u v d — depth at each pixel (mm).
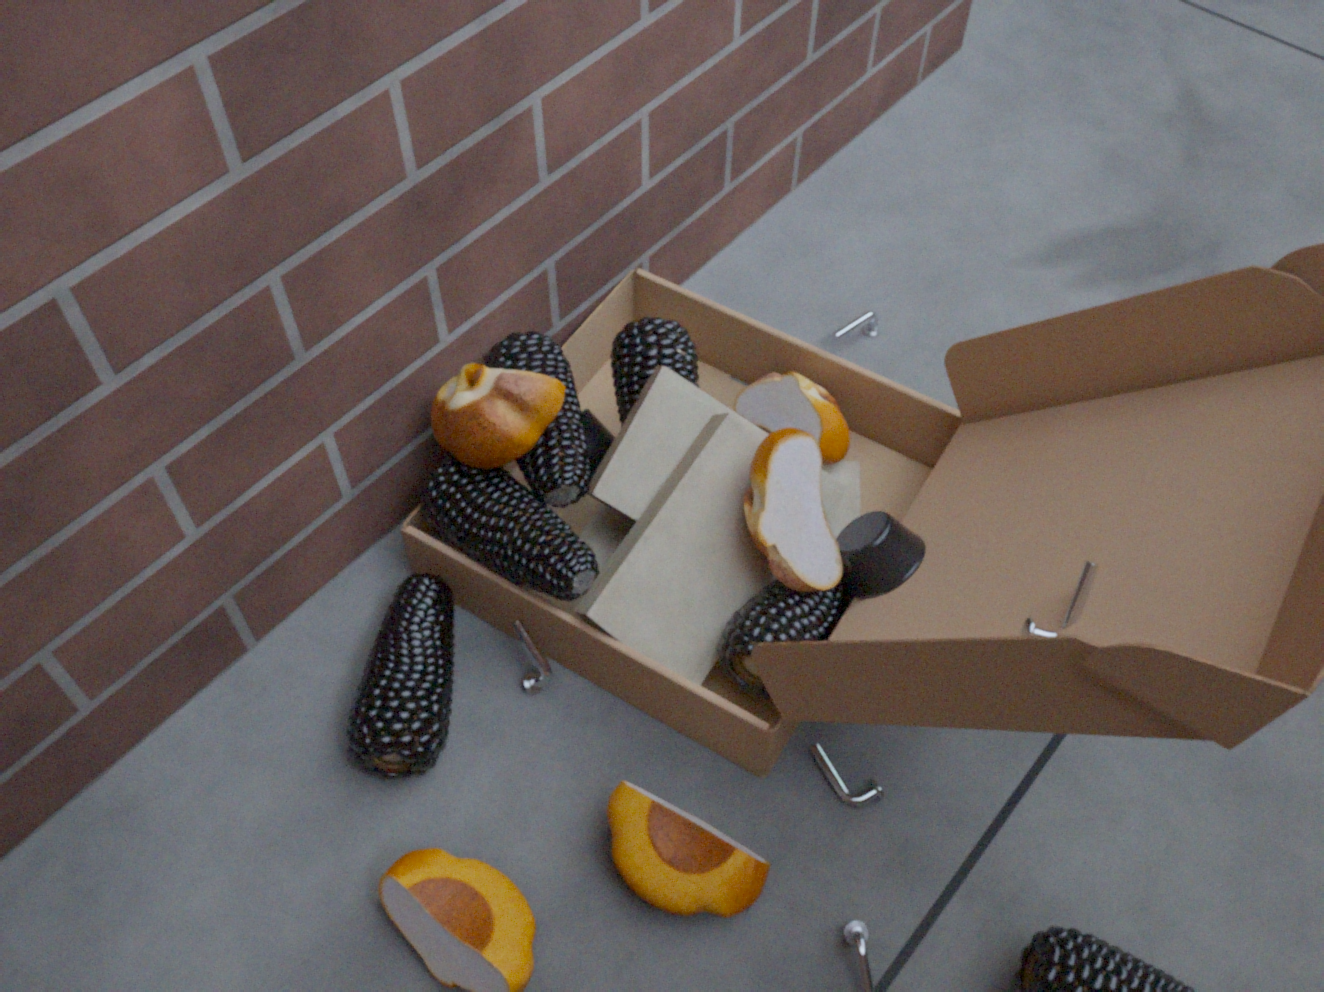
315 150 703
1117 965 733
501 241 890
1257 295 738
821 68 1133
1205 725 563
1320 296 718
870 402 1008
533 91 827
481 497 861
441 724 837
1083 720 623
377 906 811
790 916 810
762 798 857
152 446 728
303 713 891
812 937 802
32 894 813
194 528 796
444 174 801
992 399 919
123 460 716
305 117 684
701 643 875
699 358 1089
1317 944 803
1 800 792
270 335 755
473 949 738
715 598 878
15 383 629
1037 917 812
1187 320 777
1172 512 719
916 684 685
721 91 1016
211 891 815
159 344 690
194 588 829
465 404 841
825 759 866
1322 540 609
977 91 1325
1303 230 1203
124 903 810
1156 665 552
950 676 661
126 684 828
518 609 884
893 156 1261
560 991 781
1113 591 699
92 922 803
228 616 876
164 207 642
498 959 736
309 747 876
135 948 794
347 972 786
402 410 906
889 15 1184
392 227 789
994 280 1158
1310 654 535
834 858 833
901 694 702
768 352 1033
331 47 672
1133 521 735
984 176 1244
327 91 686
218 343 725
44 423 657
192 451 757
